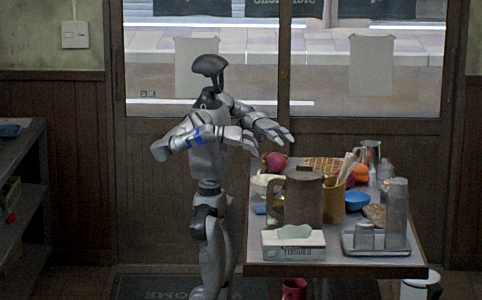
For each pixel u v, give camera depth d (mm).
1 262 4012
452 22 4728
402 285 4354
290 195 3056
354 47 4791
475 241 5008
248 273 2940
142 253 5075
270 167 3654
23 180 4939
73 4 4651
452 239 5007
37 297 4730
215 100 3807
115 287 4827
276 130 3808
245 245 3059
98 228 5014
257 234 3139
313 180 3030
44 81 4780
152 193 4981
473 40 4690
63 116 4834
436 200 5010
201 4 4865
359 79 4840
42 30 4704
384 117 4889
